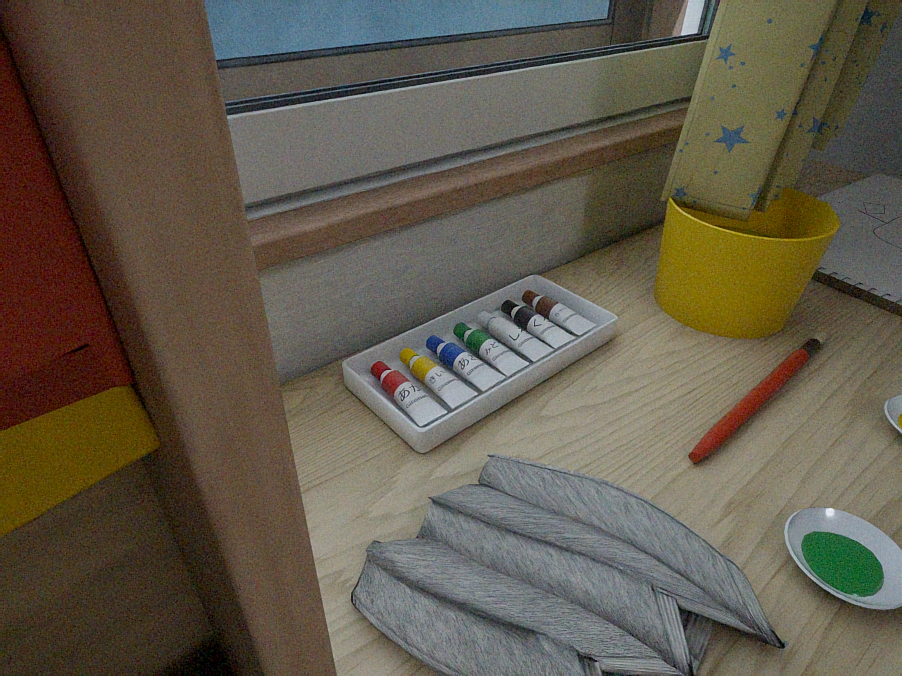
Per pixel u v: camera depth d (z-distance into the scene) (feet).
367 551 1.013
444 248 1.623
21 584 0.405
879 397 1.427
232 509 0.232
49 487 0.240
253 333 0.200
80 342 0.221
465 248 1.677
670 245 1.629
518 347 1.488
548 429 1.315
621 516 1.034
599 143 1.752
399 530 1.090
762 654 0.916
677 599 0.908
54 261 0.203
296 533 0.265
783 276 1.487
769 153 1.465
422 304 1.673
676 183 1.588
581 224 1.985
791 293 1.541
